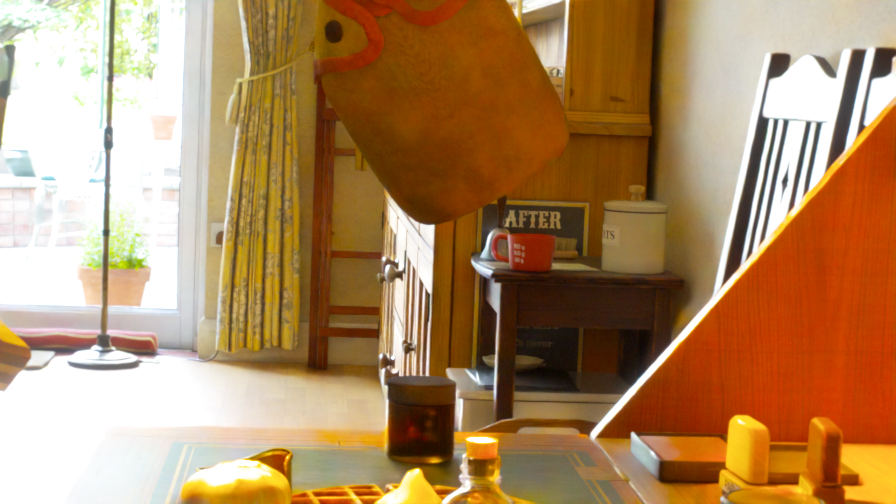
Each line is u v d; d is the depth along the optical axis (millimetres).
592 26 4056
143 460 1334
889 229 1489
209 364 6827
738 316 1486
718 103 3515
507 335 3654
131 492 1229
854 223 1487
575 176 4090
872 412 1502
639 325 3680
